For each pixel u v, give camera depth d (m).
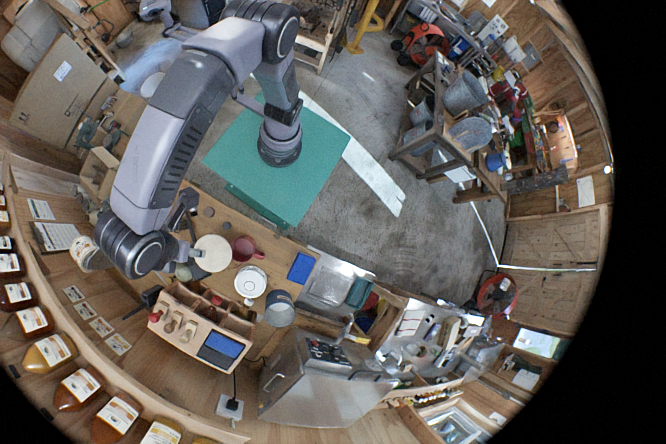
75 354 0.117
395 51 2.076
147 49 1.927
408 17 1.694
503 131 0.926
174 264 0.234
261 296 0.619
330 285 0.852
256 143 0.872
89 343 0.158
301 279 0.601
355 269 0.894
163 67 1.845
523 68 0.915
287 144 0.657
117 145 0.993
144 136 0.122
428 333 0.567
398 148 1.547
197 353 0.371
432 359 0.528
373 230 1.568
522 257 1.037
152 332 0.472
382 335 0.662
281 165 0.814
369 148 1.720
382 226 1.578
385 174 1.676
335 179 1.645
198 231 0.656
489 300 1.098
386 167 1.691
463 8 1.089
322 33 1.476
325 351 0.401
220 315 0.498
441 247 1.548
